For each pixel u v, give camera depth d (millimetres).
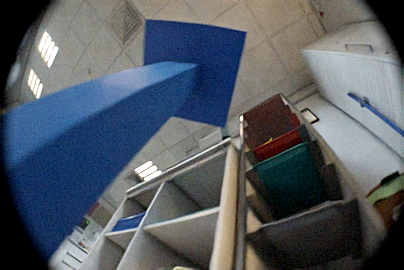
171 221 648
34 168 83
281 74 2109
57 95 158
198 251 739
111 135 170
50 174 97
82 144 128
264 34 1910
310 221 377
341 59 848
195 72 502
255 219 549
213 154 885
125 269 552
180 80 373
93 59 2455
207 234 633
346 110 1168
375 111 685
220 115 642
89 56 2437
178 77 353
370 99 746
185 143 2958
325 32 1715
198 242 686
